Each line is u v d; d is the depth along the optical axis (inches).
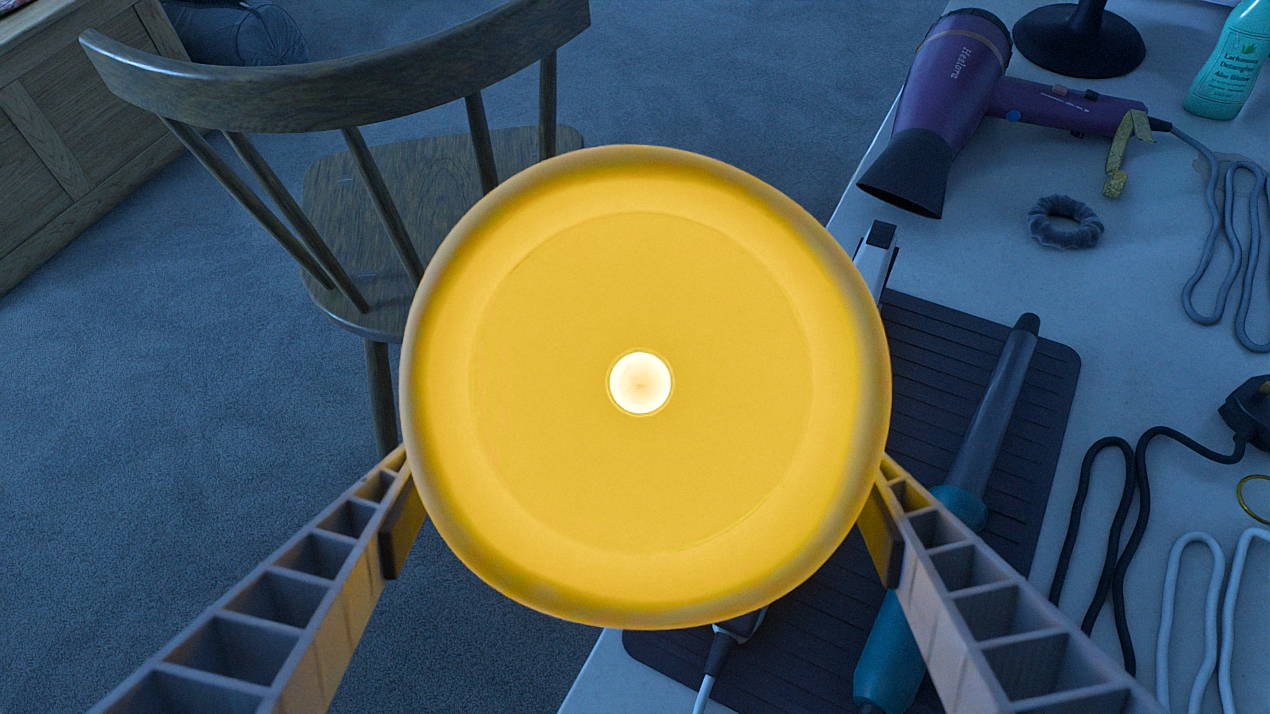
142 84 30.49
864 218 27.41
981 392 22.60
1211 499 20.24
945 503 18.77
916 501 5.10
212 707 3.49
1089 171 28.19
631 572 5.57
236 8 81.53
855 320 4.73
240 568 53.41
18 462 59.93
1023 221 26.85
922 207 26.64
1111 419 21.91
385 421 50.81
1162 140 29.00
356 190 49.86
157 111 31.53
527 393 6.08
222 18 80.90
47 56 68.07
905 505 5.24
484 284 5.60
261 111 29.84
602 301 6.08
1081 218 26.28
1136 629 18.39
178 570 53.58
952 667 3.86
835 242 4.81
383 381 49.06
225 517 55.90
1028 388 22.58
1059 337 23.76
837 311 4.92
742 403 6.08
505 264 5.76
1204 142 28.80
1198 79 29.05
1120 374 22.80
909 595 4.52
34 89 68.20
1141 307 24.26
